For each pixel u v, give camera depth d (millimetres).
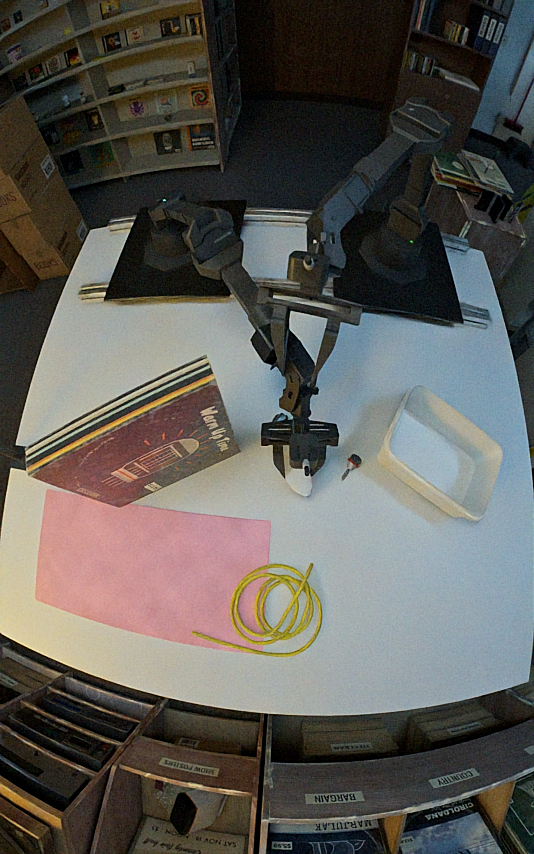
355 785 559
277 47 2021
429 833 453
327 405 739
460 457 697
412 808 441
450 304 771
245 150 2217
